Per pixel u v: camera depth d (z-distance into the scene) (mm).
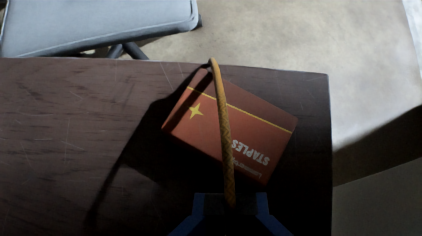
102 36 589
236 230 139
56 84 241
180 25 601
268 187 216
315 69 1073
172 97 238
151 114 233
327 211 210
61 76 243
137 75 244
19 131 227
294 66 1075
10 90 239
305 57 1088
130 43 965
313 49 1100
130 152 223
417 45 1120
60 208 208
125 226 205
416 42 1125
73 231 202
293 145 226
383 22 1155
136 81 242
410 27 1153
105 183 215
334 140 987
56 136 226
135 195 213
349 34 1127
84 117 232
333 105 1028
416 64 1092
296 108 235
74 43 586
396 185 190
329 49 1102
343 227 272
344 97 1038
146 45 1098
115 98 237
